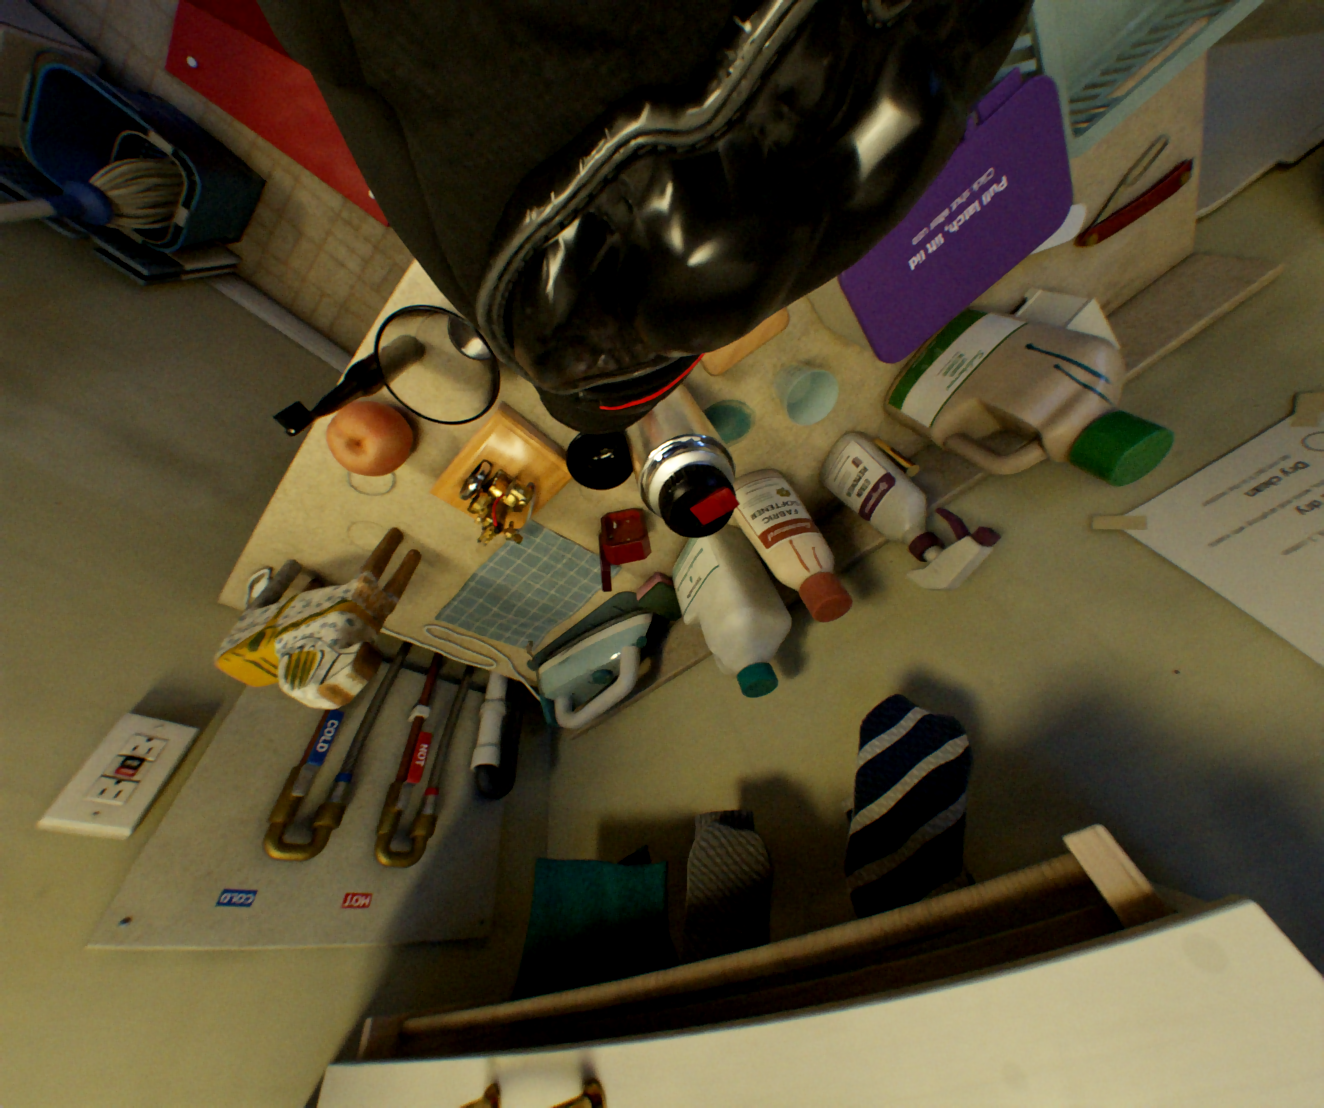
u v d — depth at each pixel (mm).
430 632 675
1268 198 426
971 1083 114
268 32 578
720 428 514
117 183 607
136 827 376
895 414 509
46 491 473
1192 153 376
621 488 550
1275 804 247
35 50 570
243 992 367
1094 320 407
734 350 418
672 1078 168
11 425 477
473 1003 418
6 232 593
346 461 383
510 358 56
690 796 578
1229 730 280
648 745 680
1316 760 242
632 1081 177
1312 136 397
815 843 442
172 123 699
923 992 134
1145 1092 92
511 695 865
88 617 443
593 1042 205
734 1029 164
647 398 104
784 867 449
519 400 449
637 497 564
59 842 336
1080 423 329
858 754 337
